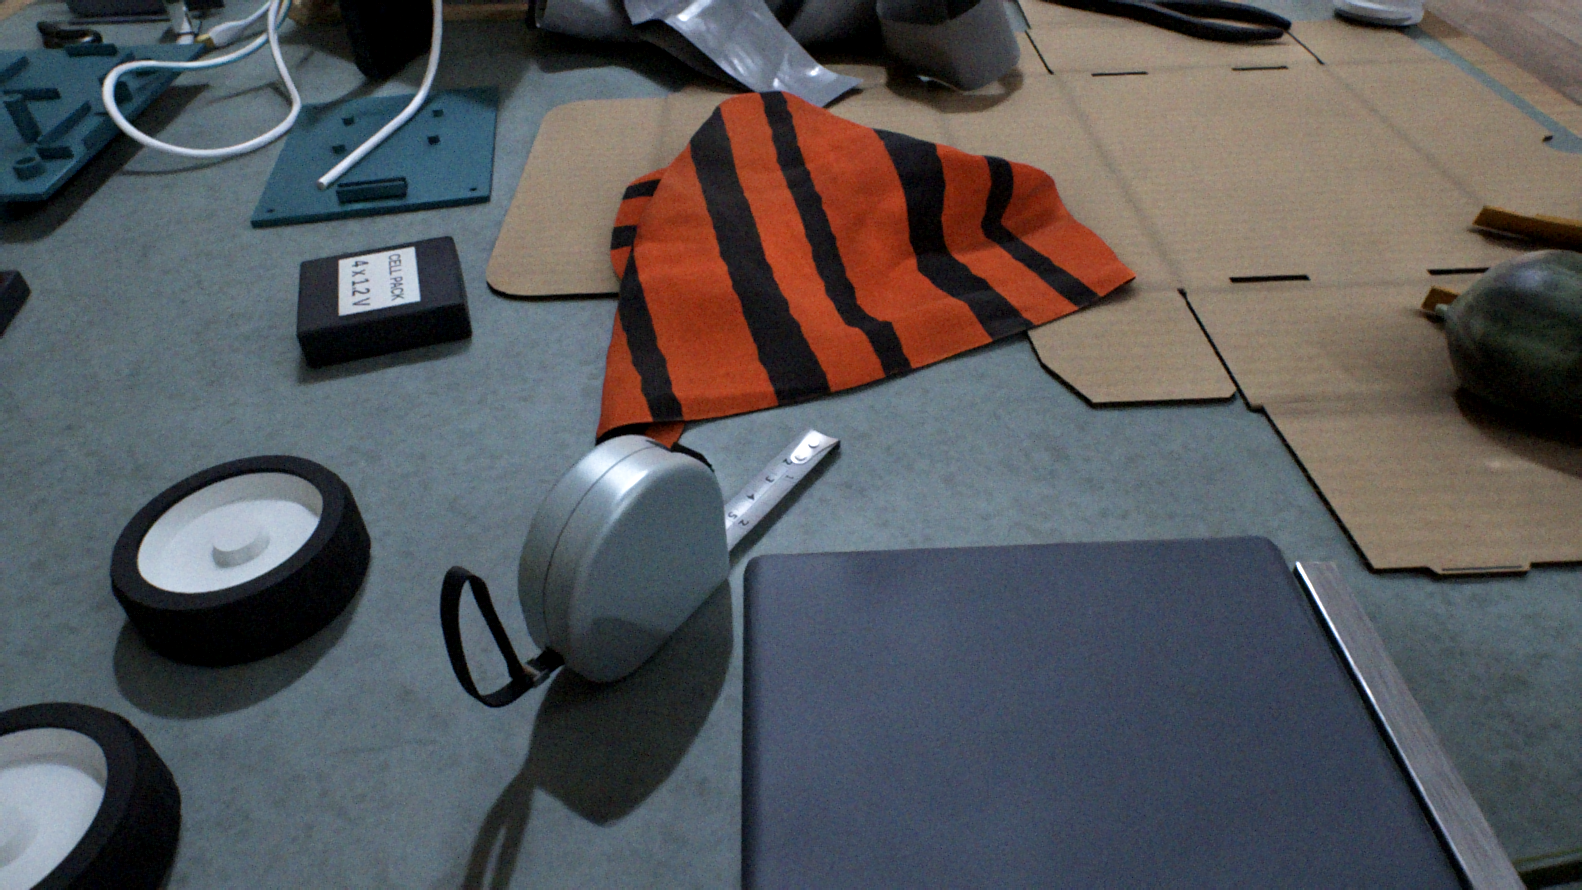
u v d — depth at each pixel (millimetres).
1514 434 339
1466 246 430
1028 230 446
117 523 329
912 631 192
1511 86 564
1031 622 193
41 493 341
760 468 341
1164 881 155
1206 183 480
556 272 435
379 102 581
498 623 233
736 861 237
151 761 238
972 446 346
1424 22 644
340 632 292
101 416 372
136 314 424
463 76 619
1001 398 366
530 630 261
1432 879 154
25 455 356
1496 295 330
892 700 181
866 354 376
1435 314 393
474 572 308
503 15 694
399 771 257
